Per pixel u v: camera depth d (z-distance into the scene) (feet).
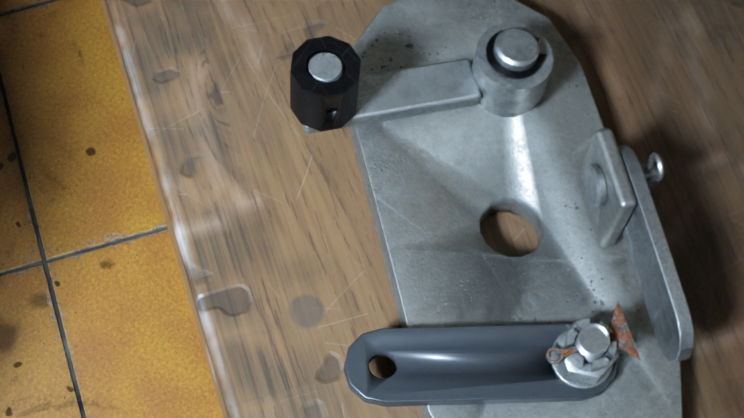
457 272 1.345
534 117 1.403
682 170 1.413
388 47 1.444
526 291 1.333
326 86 1.302
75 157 4.814
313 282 1.394
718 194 1.400
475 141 1.397
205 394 4.465
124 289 4.618
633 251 1.293
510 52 1.328
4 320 4.607
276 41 1.502
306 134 1.457
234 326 1.383
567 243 1.349
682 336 1.207
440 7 1.459
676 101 1.444
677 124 1.433
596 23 1.486
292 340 1.373
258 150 1.453
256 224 1.422
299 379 1.358
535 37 1.350
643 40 1.475
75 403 4.484
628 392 1.288
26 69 4.963
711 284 1.364
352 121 1.375
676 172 1.412
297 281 1.396
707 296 1.359
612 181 1.259
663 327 1.246
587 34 1.481
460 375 1.289
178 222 1.431
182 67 1.497
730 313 1.351
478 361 1.292
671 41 1.472
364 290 1.387
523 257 1.346
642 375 1.293
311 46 1.320
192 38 1.510
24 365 4.544
